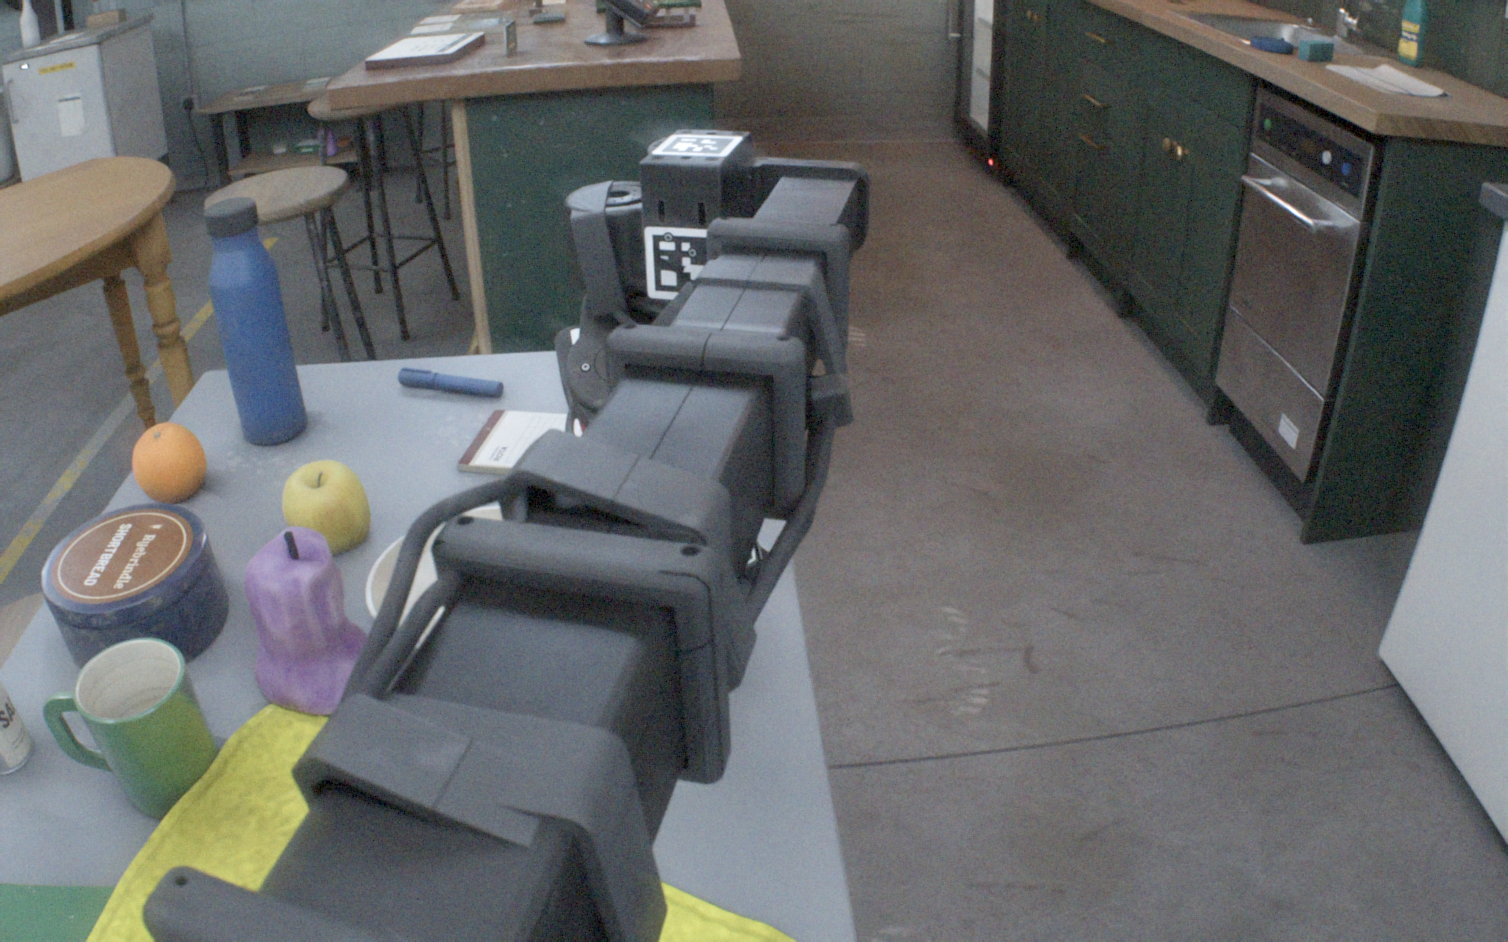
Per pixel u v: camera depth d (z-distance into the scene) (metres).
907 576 2.043
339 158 4.261
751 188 0.443
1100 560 2.074
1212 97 2.339
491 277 1.828
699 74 1.672
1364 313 1.842
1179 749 1.614
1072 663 1.812
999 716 1.704
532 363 1.174
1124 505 2.242
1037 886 1.393
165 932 0.112
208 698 0.694
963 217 3.884
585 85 1.661
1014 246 3.622
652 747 0.182
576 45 1.797
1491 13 1.929
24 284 1.466
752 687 0.732
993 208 3.982
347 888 0.131
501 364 1.173
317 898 0.129
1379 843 1.390
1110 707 1.710
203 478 0.927
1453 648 1.487
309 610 0.661
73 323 3.172
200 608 0.731
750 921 0.551
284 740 0.660
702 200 0.410
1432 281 1.824
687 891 0.577
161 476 0.882
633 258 0.437
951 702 1.737
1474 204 1.753
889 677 1.795
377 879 0.133
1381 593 1.933
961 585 2.015
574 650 0.178
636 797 0.165
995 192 4.160
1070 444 2.468
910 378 2.762
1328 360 1.942
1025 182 3.856
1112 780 1.565
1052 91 3.494
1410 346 1.887
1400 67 2.129
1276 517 2.185
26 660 0.707
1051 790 1.555
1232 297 2.341
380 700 0.163
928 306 3.166
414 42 1.834
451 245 3.676
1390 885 1.315
